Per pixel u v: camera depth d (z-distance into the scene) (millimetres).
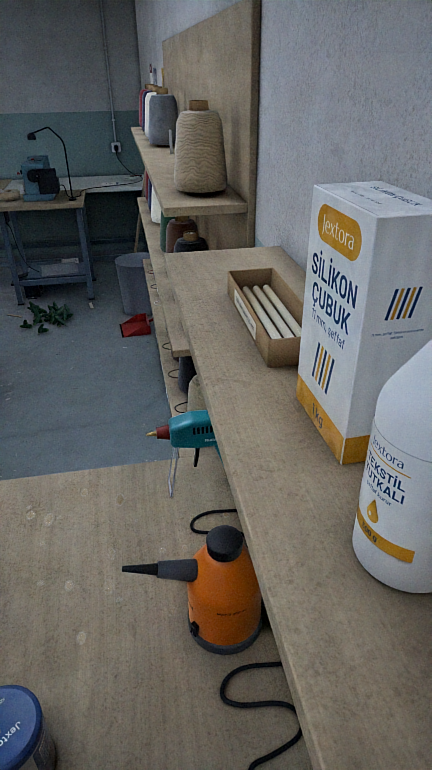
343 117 645
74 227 5131
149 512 1042
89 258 4642
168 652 791
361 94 593
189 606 794
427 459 270
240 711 717
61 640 810
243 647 789
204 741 686
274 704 720
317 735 257
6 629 827
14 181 4731
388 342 376
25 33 4266
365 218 339
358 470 426
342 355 400
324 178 725
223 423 484
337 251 386
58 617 844
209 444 1026
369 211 336
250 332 637
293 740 680
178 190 1227
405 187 522
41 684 752
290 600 322
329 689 276
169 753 674
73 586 894
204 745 682
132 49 4456
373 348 376
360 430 415
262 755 671
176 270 853
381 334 371
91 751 677
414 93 489
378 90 554
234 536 735
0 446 2672
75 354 3529
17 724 605
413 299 361
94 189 4406
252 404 511
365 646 296
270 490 407
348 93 625
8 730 599
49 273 4312
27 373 3314
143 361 3433
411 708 267
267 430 474
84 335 3780
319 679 281
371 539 322
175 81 2086
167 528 1005
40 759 611
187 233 1468
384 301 357
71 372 3319
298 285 788
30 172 3857
